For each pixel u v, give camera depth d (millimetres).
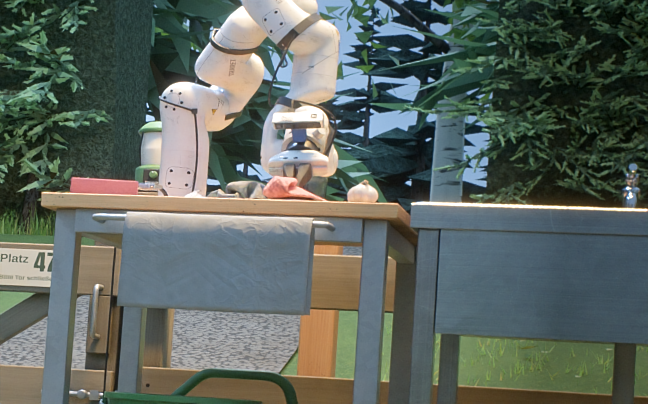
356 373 3075
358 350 3079
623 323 2953
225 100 3699
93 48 8962
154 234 3091
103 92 9001
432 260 3057
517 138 8275
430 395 3034
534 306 2991
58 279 3228
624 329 2951
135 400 3234
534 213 3003
